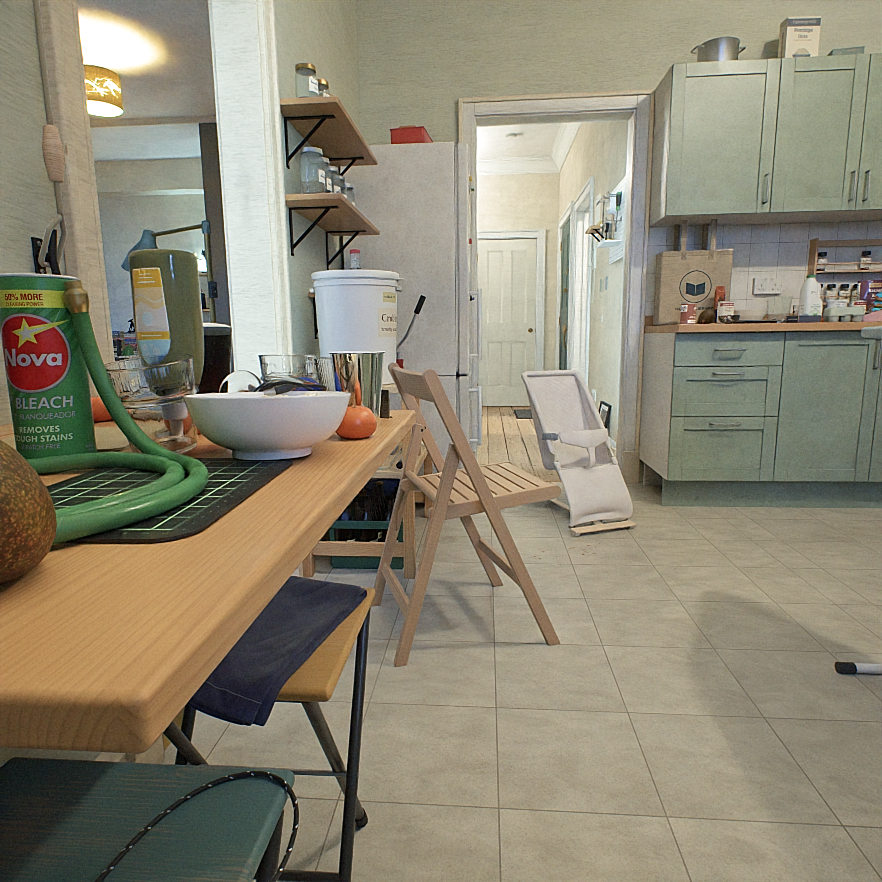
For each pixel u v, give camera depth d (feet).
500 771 3.939
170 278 2.088
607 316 13.613
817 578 6.951
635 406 11.299
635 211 10.703
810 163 9.467
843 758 4.016
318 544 7.148
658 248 10.815
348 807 2.865
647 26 10.237
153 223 22.659
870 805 3.616
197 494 1.450
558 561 7.580
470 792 3.761
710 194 9.663
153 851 1.610
